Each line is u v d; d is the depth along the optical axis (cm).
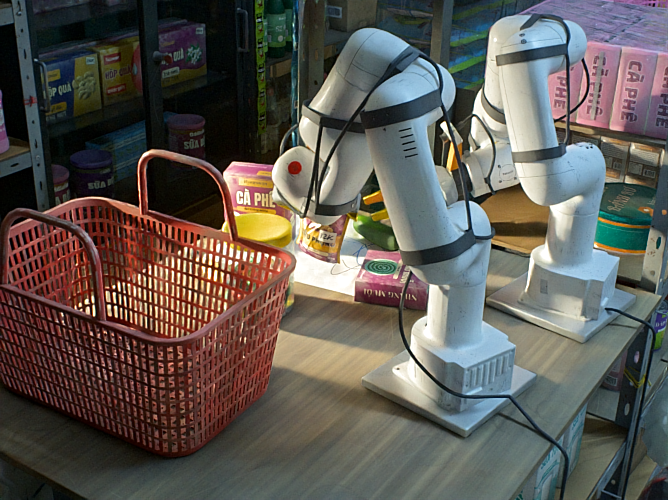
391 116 116.7
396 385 141.6
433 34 183.0
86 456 127.6
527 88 143.7
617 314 164.0
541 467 157.8
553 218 159.3
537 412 138.8
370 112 117.9
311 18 197.5
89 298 157.0
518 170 149.8
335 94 130.1
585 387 144.8
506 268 180.1
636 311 166.3
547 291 161.6
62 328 124.5
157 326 154.0
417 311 164.7
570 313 160.9
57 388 133.2
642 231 185.4
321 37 197.8
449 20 179.2
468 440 132.5
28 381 136.1
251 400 137.8
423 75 122.7
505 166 164.3
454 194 162.9
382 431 133.9
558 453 163.4
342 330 158.4
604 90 170.7
